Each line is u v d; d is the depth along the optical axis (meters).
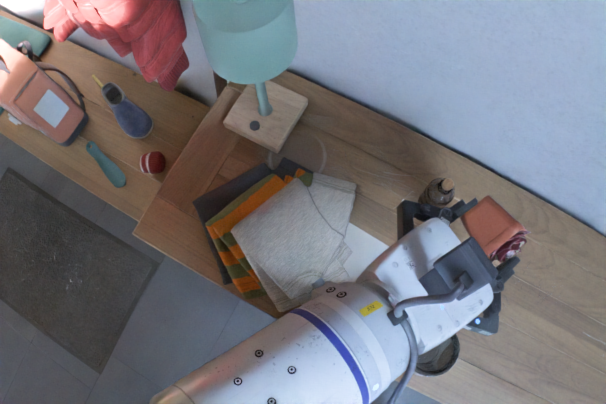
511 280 0.645
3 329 1.403
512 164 0.675
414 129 0.744
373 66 0.634
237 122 0.682
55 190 1.533
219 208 0.661
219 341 1.409
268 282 0.627
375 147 0.695
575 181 0.615
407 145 0.696
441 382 0.609
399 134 0.701
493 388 0.605
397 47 0.564
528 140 0.594
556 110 0.504
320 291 0.367
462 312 0.381
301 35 0.651
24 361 1.377
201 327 1.419
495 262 0.652
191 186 0.680
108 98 1.105
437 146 0.696
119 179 1.056
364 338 0.319
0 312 1.419
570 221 0.667
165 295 1.444
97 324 1.410
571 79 0.443
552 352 0.617
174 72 0.740
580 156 0.555
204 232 0.662
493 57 0.485
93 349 1.389
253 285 0.637
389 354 0.326
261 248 0.621
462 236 0.662
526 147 0.612
